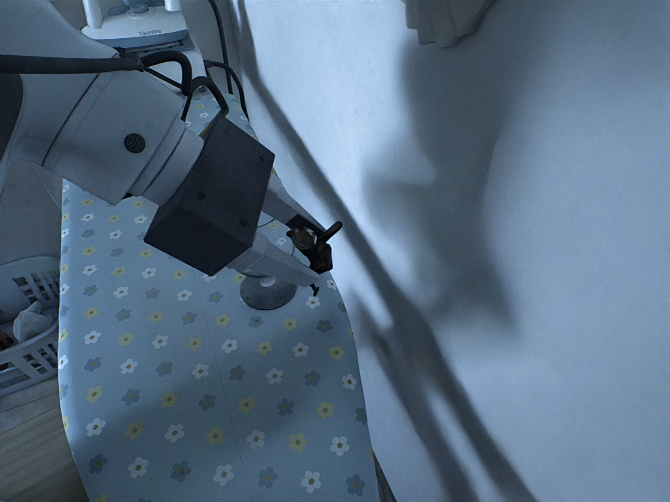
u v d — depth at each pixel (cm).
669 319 26.3
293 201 36.9
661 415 28.9
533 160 32.7
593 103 26.7
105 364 56.4
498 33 32.2
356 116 62.3
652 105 23.4
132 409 52.2
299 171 106.2
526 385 42.6
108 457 48.5
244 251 29.4
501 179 36.8
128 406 52.5
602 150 27.1
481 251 42.9
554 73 28.7
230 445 49.1
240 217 29.3
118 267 68.0
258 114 135.2
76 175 26.0
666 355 27.2
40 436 61.6
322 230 38.3
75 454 49.3
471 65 36.0
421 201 51.5
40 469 58.5
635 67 23.7
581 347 33.9
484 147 37.7
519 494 50.6
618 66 24.5
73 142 24.3
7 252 153.8
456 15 33.5
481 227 41.7
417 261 57.7
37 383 149.7
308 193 104.3
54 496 56.3
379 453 118.1
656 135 23.7
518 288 39.1
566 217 31.4
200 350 57.6
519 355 42.2
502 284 41.3
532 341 39.6
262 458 48.1
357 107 61.0
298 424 50.6
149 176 27.5
